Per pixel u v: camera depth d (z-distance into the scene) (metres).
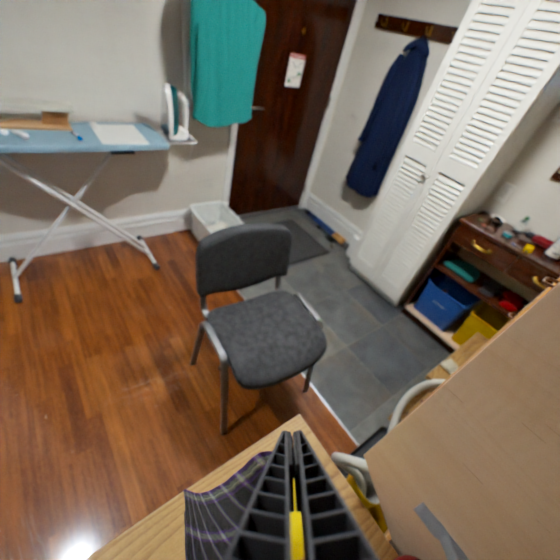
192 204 2.506
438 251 2.079
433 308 2.137
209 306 2.008
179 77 1.861
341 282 2.488
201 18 1.529
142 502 1.178
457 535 0.439
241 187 2.691
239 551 0.093
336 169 2.890
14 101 1.407
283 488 0.119
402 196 2.046
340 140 2.765
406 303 2.266
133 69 1.706
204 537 0.293
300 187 3.136
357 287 2.481
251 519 0.103
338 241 2.953
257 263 1.434
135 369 1.577
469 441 0.385
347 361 1.893
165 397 1.500
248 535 0.093
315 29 2.165
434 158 1.811
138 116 1.867
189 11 1.565
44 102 1.478
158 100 1.875
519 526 0.363
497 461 0.363
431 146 1.813
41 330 1.635
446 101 1.700
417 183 1.939
